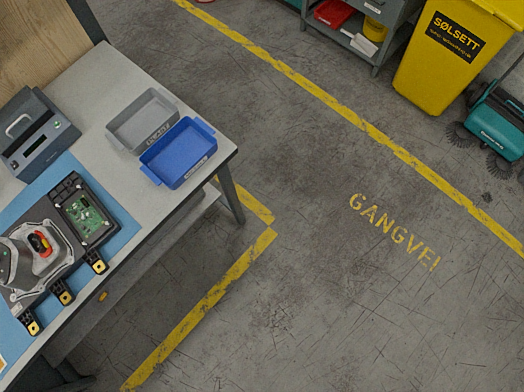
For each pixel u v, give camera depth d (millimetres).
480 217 1803
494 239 1763
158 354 1574
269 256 1729
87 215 815
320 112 2006
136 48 2172
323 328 1620
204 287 1678
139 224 851
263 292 1672
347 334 1611
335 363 1569
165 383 1532
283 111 2007
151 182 887
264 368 1560
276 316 1636
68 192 843
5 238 708
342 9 2131
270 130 1965
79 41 1000
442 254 1737
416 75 1798
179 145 918
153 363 1560
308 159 1906
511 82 1903
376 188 1853
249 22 2242
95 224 817
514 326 1614
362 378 1546
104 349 1576
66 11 886
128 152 916
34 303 757
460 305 1652
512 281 1689
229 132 1959
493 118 1782
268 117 1993
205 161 899
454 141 1954
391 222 1791
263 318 1633
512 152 1753
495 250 1744
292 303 1656
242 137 1949
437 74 1682
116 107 964
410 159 1911
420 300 1662
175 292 1669
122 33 2221
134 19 2265
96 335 1596
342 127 1974
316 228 1778
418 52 1659
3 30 752
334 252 1738
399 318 1634
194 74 2094
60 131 860
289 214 1802
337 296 1668
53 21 874
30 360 745
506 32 1214
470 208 1819
